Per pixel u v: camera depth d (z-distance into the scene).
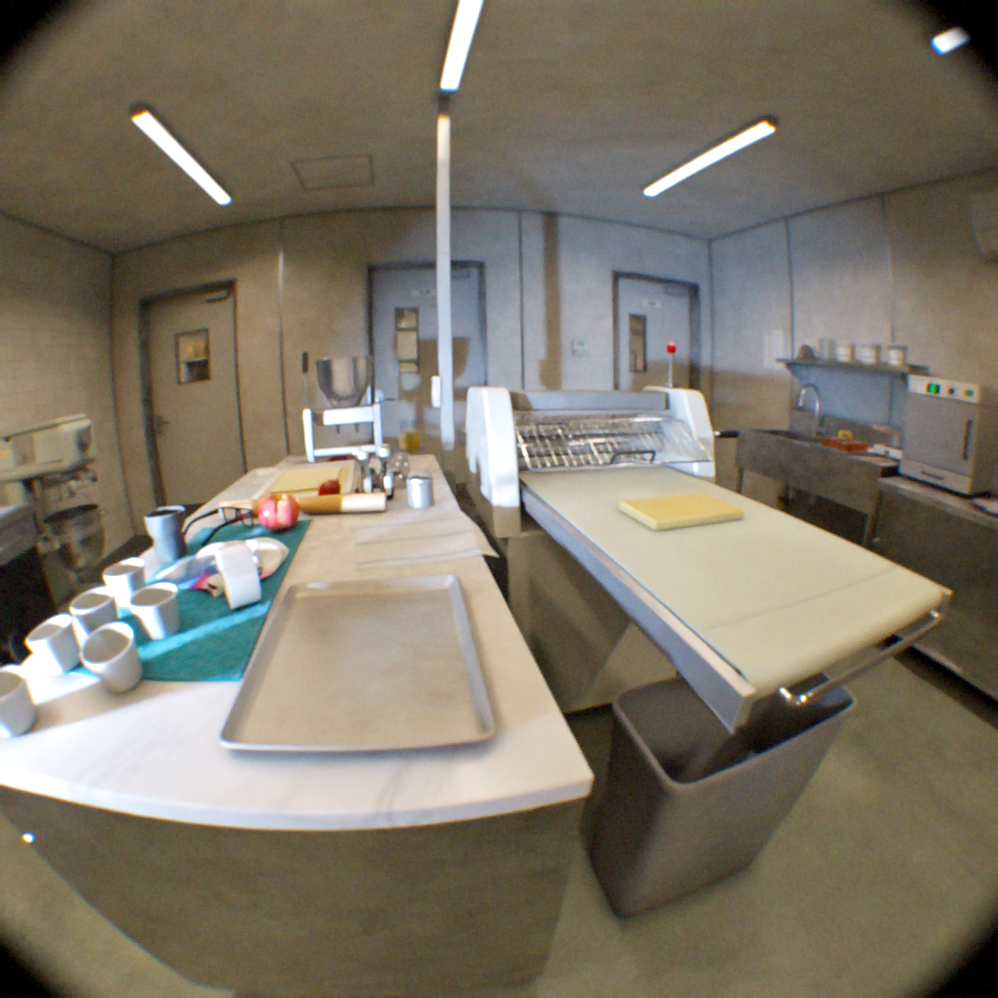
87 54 0.591
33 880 0.518
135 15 0.541
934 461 1.400
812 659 0.420
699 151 1.819
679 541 0.782
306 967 0.406
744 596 0.568
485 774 0.347
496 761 0.362
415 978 0.462
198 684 0.433
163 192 1.790
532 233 3.149
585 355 3.502
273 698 0.428
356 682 0.468
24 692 0.285
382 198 2.682
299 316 2.979
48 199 1.287
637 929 0.704
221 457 3.228
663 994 0.521
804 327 2.598
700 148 1.782
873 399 2.117
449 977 0.477
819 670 0.425
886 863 0.647
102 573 2.521
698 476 1.295
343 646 0.537
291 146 1.720
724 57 0.982
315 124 1.554
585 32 0.990
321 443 3.268
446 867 0.357
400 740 0.384
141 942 0.343
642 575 0.656
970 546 1.123
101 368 2.536
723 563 0.679
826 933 0.538
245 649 0.509
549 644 1.310
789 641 0.450
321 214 2.789
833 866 0.712
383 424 3.451
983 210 0.949
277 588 0.681
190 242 2.596
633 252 3.338
